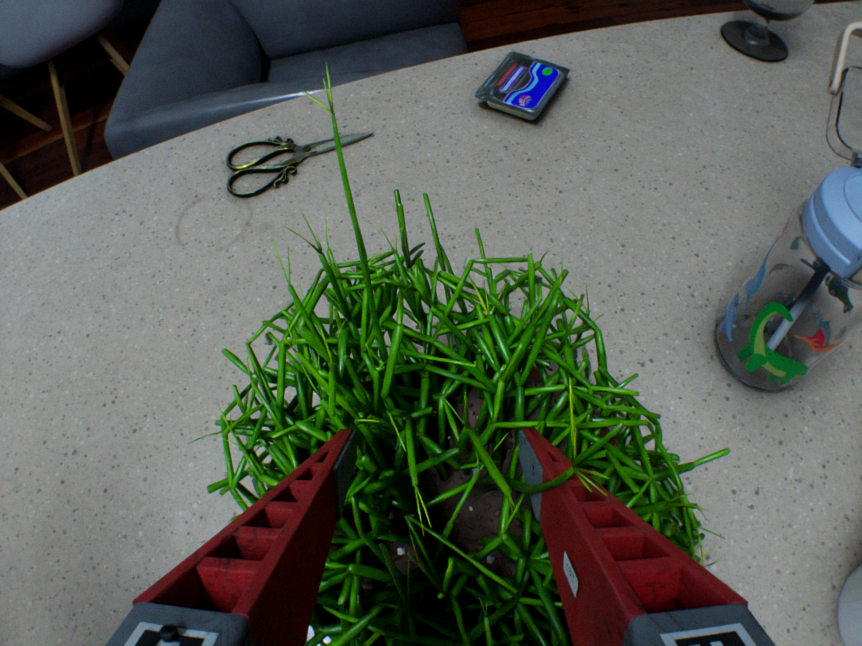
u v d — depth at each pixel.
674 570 0.084
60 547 0.328
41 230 0.474
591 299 0.404
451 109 0.512
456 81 0.534
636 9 2.139
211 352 0.398
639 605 0.074
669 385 0.368
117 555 0.327
